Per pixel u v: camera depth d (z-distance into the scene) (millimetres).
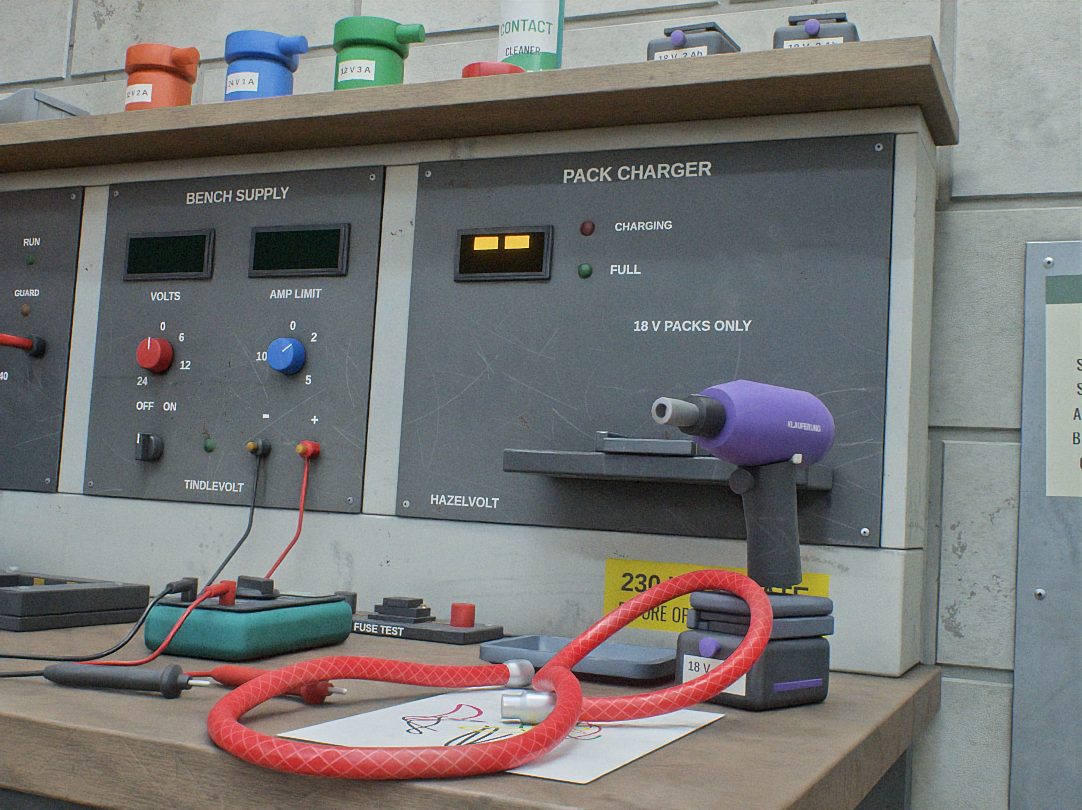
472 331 1204
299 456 1271
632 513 1121
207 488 1313
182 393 1339
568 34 1365
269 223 1314
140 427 1358
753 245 1099
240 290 1321
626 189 1154
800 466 881
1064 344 1125
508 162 1206
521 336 1183
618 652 992
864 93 1040
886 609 1027
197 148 1334
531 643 1010
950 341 1172
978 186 1174
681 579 866
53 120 1337
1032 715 1107
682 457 1002
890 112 1065
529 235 1183
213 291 1336
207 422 1322
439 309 1221
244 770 589
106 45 1640
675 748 666
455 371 1208
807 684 839
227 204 1339
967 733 1133
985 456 1150
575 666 899
